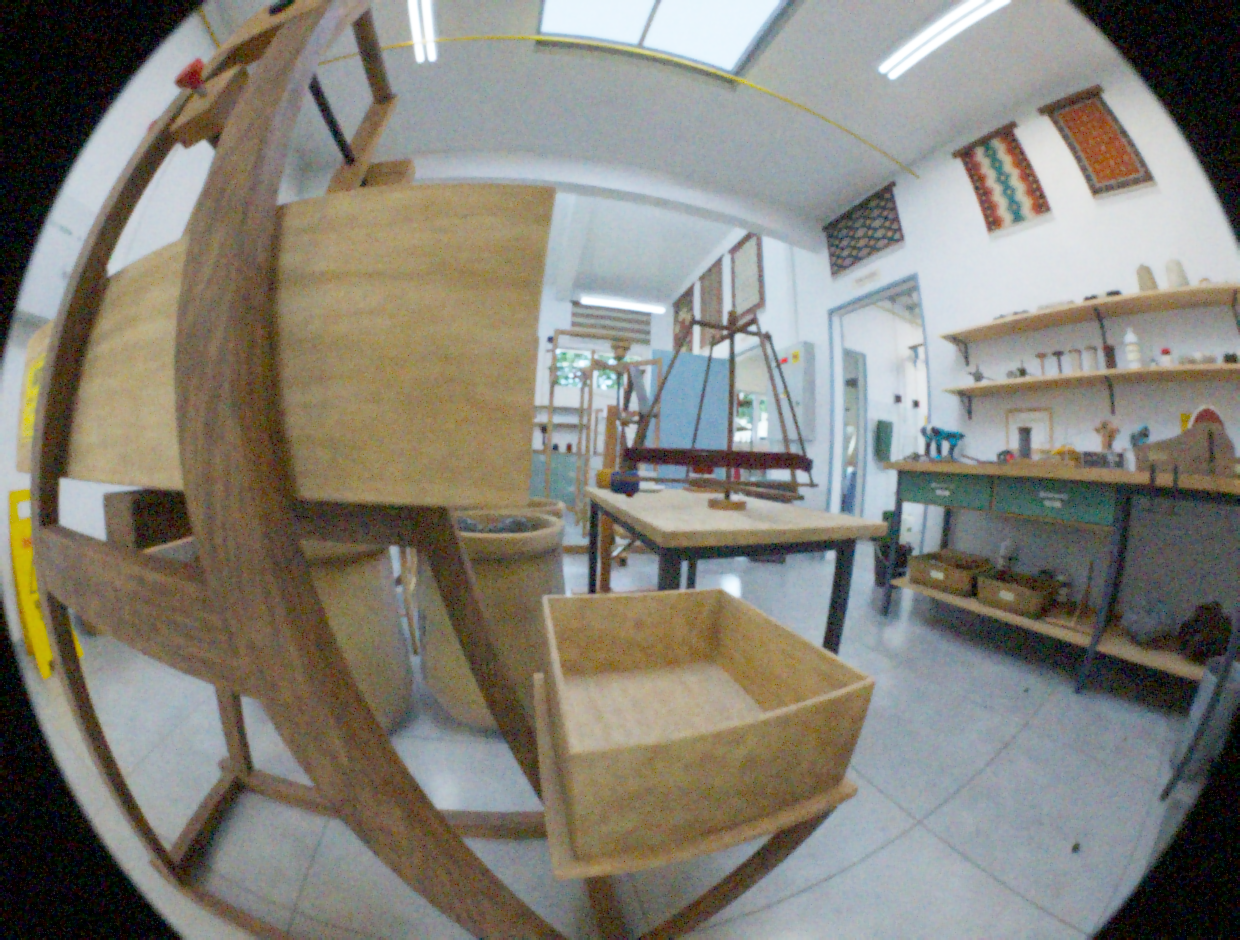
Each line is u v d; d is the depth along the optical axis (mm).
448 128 1755
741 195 2595
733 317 960
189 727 394
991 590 1171
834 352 2931
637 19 1161
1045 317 1061
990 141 1052
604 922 328
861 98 1307
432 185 163
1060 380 1035
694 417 4675
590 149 2170
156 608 90
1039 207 947
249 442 117
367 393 165
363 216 154
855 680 299
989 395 1573
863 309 3877
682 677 519
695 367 4646
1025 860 213
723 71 1514
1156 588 532
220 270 96
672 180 2442
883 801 569
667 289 6584
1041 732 560
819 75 1233
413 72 1161
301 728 118
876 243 2264
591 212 3829
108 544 86
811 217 2762
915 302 3898
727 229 4454
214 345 100
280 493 137
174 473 126
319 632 140
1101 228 618
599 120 1864
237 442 109
